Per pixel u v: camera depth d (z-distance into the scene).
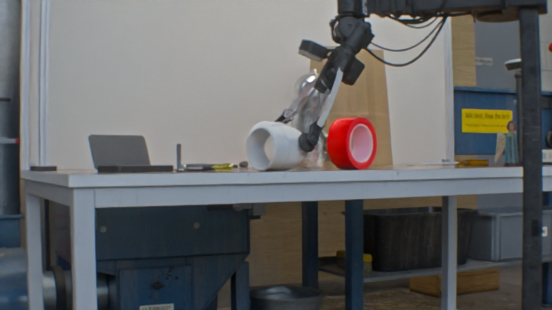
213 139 2.203
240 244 2.483
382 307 3.659
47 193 1.581
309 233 2.984
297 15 2.318
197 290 2.432
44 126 1.841
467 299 3.782
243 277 2.510
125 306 2.323
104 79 2.071
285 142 1.469
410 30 2.491
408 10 1.570
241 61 2.241
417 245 2.867
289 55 2.306
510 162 1.891
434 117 2.528
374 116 2.166
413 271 2.839
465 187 1.639
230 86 2.226
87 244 1.300
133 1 2.106
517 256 3.063
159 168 1.584
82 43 2.046
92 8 2.057
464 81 4.317
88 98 2.052
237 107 2.234
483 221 3.088
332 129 1.610
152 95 2.128
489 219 3.054
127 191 1.331
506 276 4.506
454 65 4.288
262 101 2.268
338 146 1.589
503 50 6.390
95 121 2.060
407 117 2.482
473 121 2.912
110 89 2.078
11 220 2.430
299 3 2.321
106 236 2.297
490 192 1.668
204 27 2.193
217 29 2.210
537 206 1.444
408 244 2.849
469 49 4.336
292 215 3.845
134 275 2.336
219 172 1.407
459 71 4.303
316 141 1.478
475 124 2.916
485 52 6.303
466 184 1.640
